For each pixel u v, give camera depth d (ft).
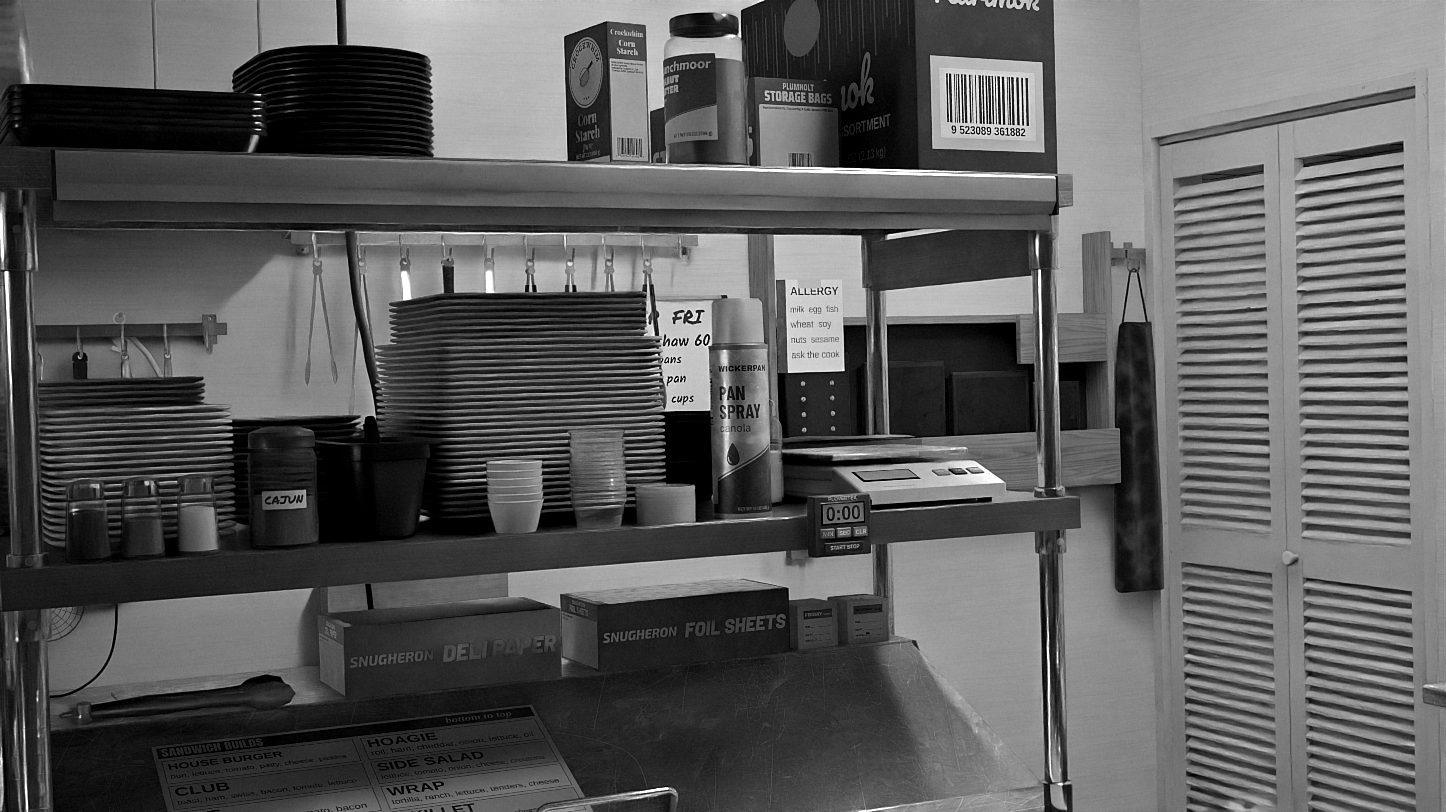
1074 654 14.772
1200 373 14.559
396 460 6.044
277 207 5.750
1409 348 12.573
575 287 12.593
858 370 13.776
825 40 7.435
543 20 12.716
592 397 6.558
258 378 11.880
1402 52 12.465
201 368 11.720
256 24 11.850
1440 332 12.254
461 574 6.041
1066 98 14.679
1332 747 13.451
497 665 7.201
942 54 6.886
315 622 12.060
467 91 12.480
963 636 14.301
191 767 6.395
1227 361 14.382
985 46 6.975
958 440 13.815
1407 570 12.667
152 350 11.586
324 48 6.212
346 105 6.235
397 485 6.058
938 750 7.245
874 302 8.317
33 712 5.499
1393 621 12.847
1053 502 7.089
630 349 6.622
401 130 6.351
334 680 7.097
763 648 7.719
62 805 6.100
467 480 6.307
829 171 6.567
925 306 14.115
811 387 13.424
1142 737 15.085
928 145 6.861
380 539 6.082
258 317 11.876
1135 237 14.998
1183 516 14.855
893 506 6.927
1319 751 13.514
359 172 5.812
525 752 6.791
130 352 11.500
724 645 7.638
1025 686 14.564
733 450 6.539
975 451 13.883
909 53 6.869
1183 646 14.869
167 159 5.552
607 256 12.946
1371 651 13.006
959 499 7.187
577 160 6.468
